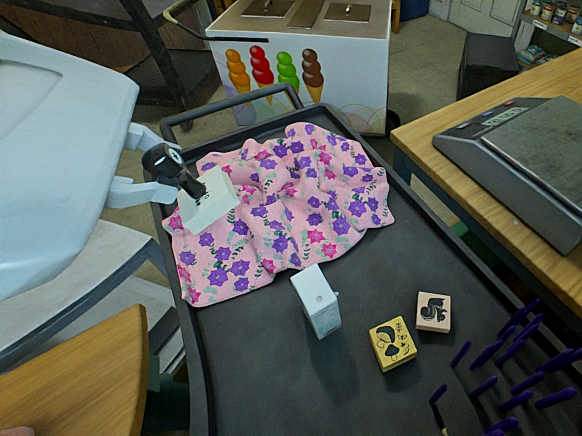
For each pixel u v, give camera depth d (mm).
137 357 528
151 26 1619
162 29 3062
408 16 3454
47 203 203
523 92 960
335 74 1508
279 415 408
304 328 485
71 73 278
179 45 2845
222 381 430
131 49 2745
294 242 553
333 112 826
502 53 2320
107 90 284
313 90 1573
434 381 444
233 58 1463
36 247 188
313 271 442
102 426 488
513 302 501
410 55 2920
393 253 583
